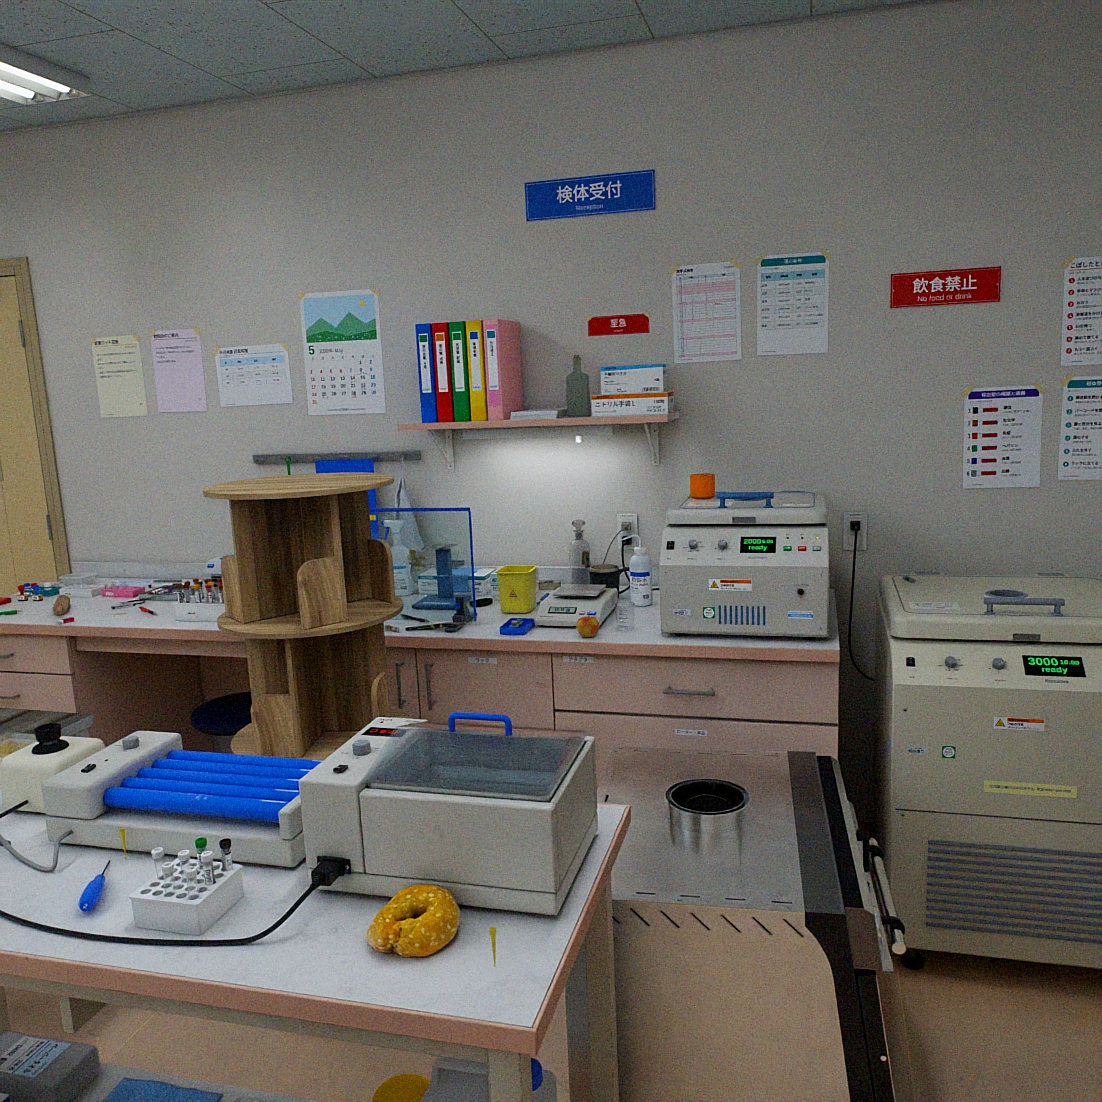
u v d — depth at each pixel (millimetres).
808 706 2424
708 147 2871
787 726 2448
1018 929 2308
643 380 2870
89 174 3445
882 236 2789
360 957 1174
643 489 3119
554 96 2963
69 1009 1302
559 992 1122
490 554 3305
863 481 2931
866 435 2904
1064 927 2277
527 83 2977
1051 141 2632
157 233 3416
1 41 2638
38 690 3086
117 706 3242
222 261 3369
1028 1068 2093
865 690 3048
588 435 2971
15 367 3673
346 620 2231
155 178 3378
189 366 3481
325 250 3258
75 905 1325
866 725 3068
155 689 3429
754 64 2795
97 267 3508
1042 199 2664
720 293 2939
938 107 2690
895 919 1784
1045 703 2195
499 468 3237
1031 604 2306
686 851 1822
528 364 3143
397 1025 1074
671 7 2614
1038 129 2635
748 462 3013
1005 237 2705
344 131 3162
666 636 2538
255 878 1376
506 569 2930
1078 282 2677
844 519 2960
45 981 1256
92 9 2449
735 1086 1688
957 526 2883
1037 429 2774
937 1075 2085
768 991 1641
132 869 1418
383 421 3319
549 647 2551
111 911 1305
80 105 3245
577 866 1331
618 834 1461
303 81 3099
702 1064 1693
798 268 2866
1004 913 2307
